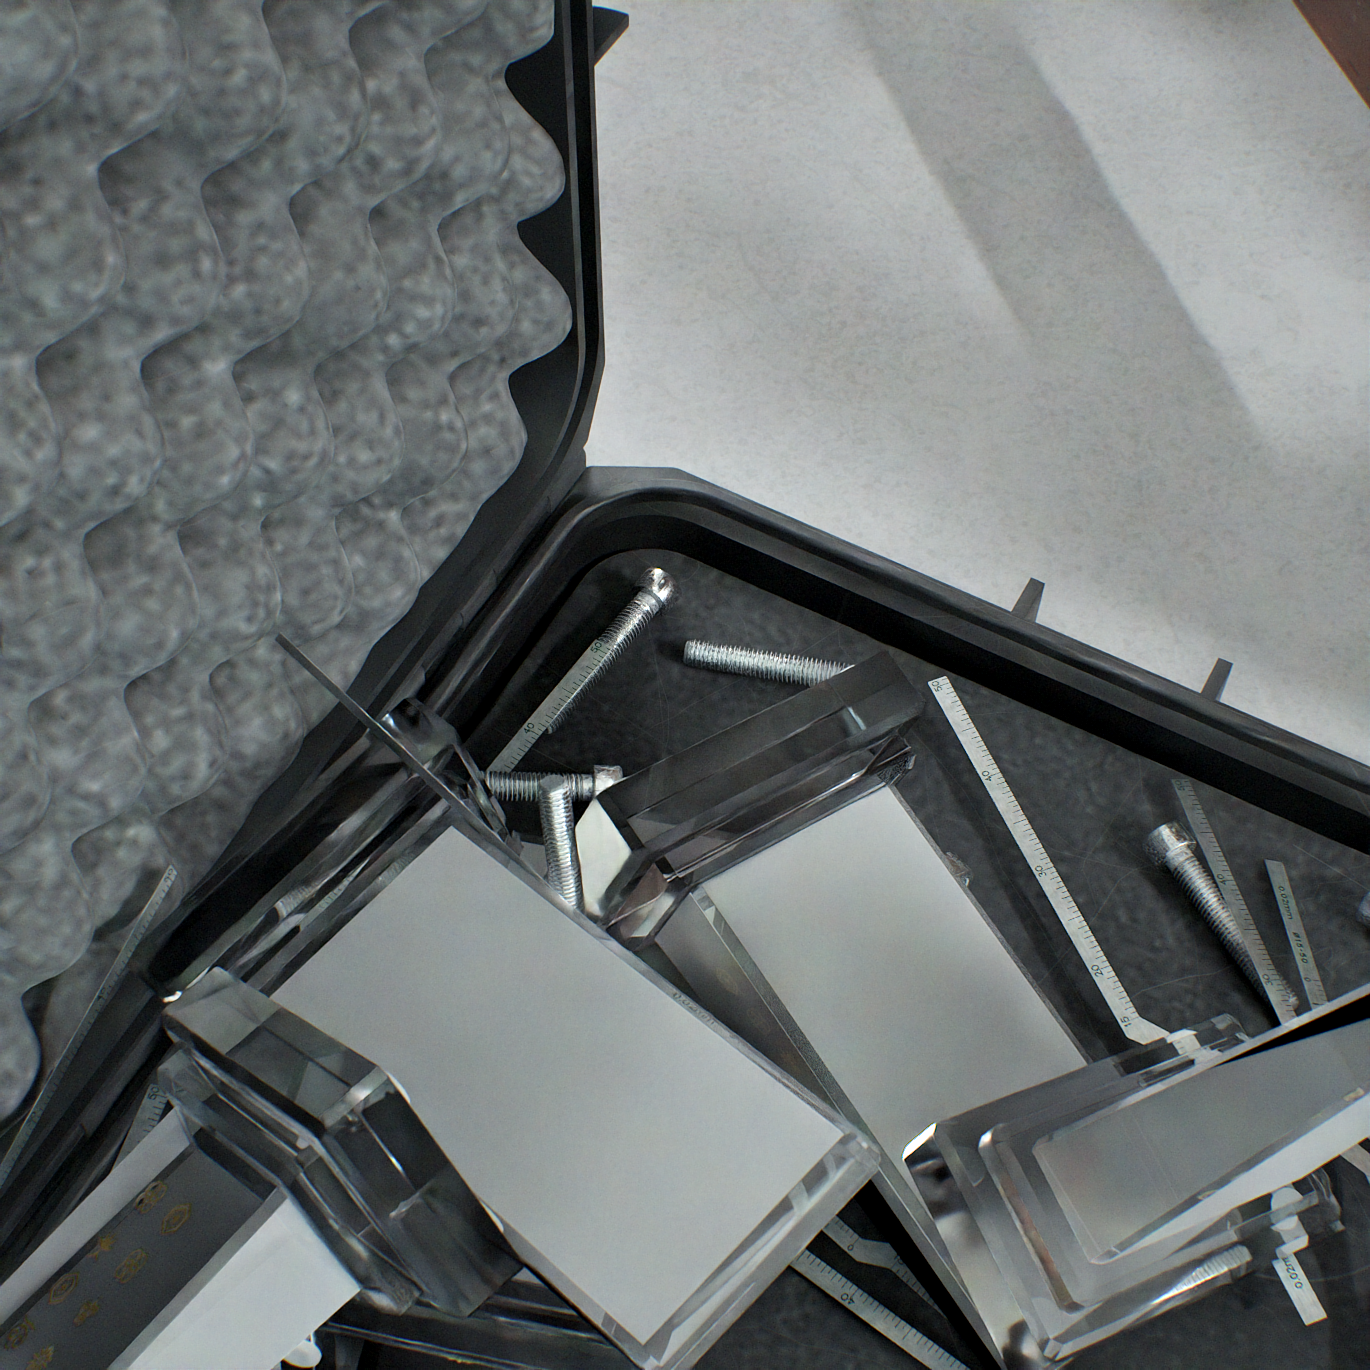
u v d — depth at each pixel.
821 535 0.688
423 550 0.651
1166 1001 0.626
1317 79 1.009
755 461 0.881
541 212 0.628
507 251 0.639
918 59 1.007
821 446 0.886
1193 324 0.927
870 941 0.580
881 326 0.920
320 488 0.588
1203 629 0.845
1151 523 0.871
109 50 0.432
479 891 0.563
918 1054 0.569
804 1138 0.504
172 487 0.517
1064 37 1.018
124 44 0.433
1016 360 0.913
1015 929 0.636
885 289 0.931
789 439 0.887
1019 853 0.649
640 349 0.910
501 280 0.614
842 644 0.686
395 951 0.559
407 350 0.585
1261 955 0.623
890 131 0.981
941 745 0.668
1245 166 0.977
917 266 0.939
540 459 0.675
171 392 0.515
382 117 0.533
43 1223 0.565
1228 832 0.655
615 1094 0.522
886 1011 0.572
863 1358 0.569
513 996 0.543
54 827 0.535
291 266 0.512
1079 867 0.647
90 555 0.518
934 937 0.586
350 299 0.543
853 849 0.591
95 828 0.568
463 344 0.615
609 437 0.885
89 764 0.526
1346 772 0.649
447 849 0.572
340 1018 0.552
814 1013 0.566
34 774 0.499
